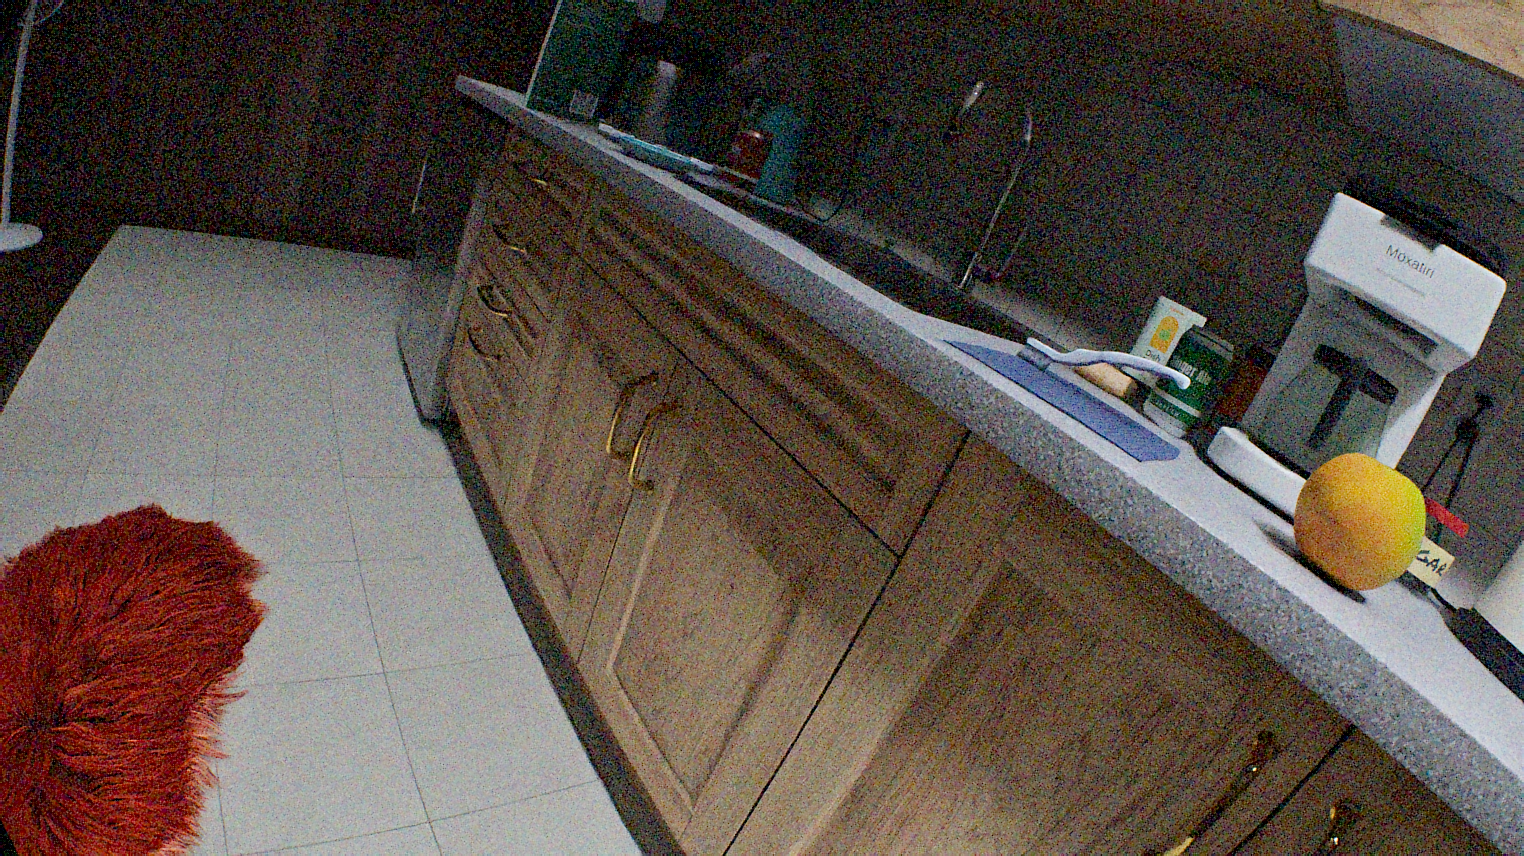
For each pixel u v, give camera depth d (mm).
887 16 1361
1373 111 655
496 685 1126
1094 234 1035
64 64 1431
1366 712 297
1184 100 914
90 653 688
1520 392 580
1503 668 402
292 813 736
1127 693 449
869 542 626
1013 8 1043
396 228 2715
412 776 892
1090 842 458
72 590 733
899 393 607
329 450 1466
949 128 932
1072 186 1062
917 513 588
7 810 421
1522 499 575
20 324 1168
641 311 938
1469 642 447
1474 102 471
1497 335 602
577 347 1087
